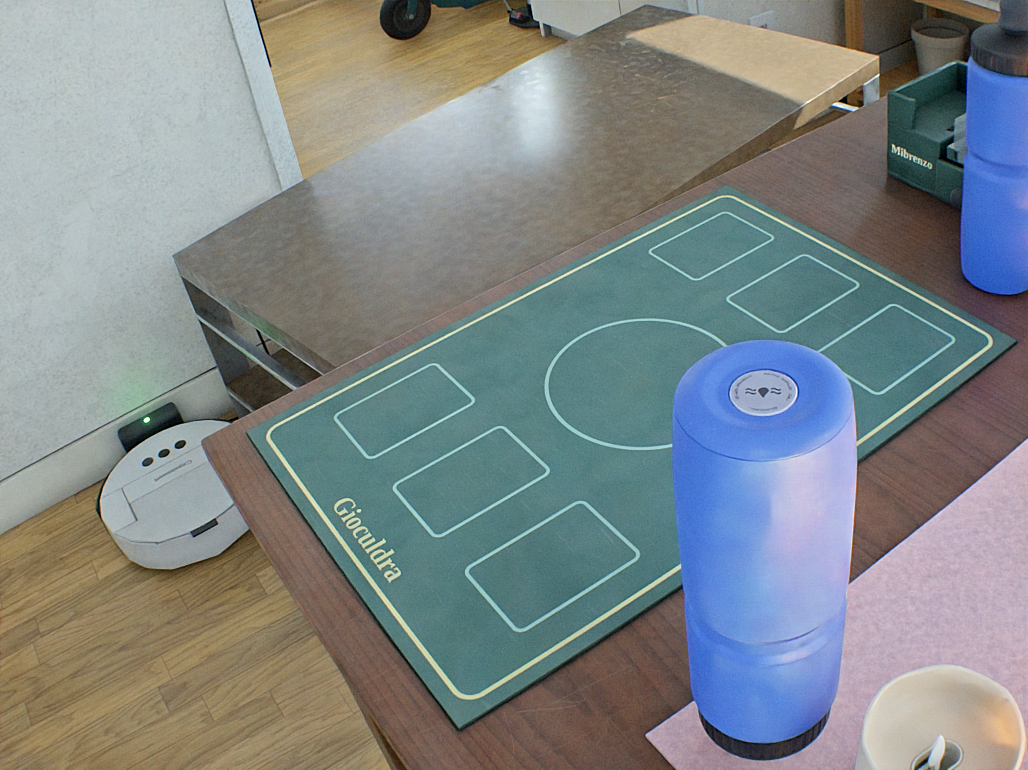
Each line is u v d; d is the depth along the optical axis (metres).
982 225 0.758
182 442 1.894
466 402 0.797
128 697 1.553
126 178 1.757
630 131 1.764
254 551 1.768
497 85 2.014
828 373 0.382
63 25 1.566
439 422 0.784
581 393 0.782
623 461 0.719
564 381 0.796
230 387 1.870
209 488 1.781
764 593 0.400
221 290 1.592
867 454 0.683
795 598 0.402
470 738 0.570
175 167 1.800
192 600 1.699
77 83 1.627
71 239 1.748
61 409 1.883
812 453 0.360
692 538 0.406
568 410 0.770
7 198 1.646
